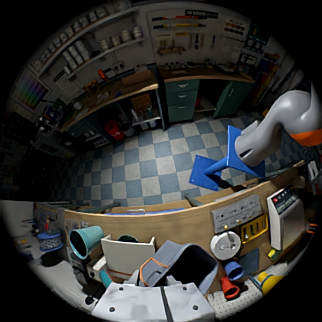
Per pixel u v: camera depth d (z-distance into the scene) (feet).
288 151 3.284
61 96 2.784
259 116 4.606
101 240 1.005
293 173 0.915
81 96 3.408
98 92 3.242
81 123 3.164
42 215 1.762
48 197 5.345
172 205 3.257
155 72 3.386
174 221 1.203
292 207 0.596
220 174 3.929
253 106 4.808
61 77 1.960
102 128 4.455
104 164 5.202
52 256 0.991
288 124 0.448
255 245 0.756
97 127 4.017
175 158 4.605
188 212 1.217
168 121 5.111
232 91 2.835
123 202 4.261
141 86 2.562
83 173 5.305
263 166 1.260
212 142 4.565
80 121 3.041
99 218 1.363
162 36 1.757
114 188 4.584
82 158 5.788
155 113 4.497
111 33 1.306
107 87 3.125
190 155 4.531
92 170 5.232
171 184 4.220
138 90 2.515
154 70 3.276
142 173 4.619
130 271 0.786
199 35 1.633
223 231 0.975
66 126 2.856
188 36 1.732
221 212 1.035
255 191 1.088
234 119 4.833
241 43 1.449
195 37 1.741
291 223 0.479
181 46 2.174
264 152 0.938
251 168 1.312
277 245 0.496
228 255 0.745
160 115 4.390
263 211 0.932
